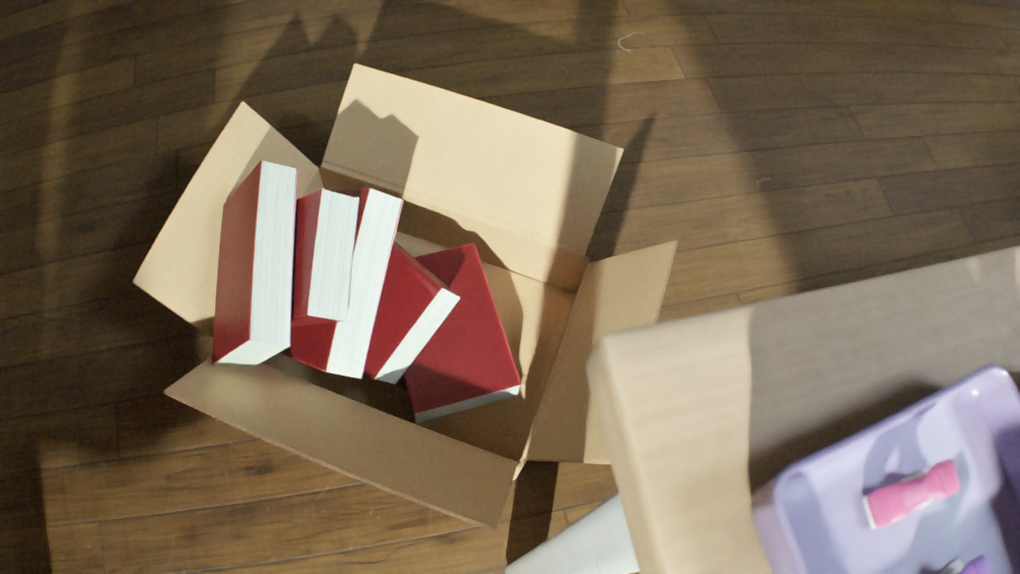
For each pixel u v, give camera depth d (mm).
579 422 785
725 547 186
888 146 1226
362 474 696
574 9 1279
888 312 221
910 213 1166
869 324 218
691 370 206
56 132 1082
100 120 1098
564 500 917
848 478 192
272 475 895
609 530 347
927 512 189
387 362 828
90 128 1090
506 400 958
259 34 1196
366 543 872
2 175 1039
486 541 887
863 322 218
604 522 354
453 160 936
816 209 1144
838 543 184
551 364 984
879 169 1199
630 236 1086
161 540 841
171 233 796
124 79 1137
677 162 1152
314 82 1158
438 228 1003
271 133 903
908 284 226
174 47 1174
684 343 210
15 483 841
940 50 1380
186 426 908
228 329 747
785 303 218
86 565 811
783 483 172
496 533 892
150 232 1020
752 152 1178
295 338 821
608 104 1188
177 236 802
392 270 853
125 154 1073
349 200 754
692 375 206
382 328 840
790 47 1304
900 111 1272
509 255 1002
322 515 881
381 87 931
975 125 1292
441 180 941
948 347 218
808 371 209
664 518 188
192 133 1098
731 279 1072
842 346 214
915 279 227
